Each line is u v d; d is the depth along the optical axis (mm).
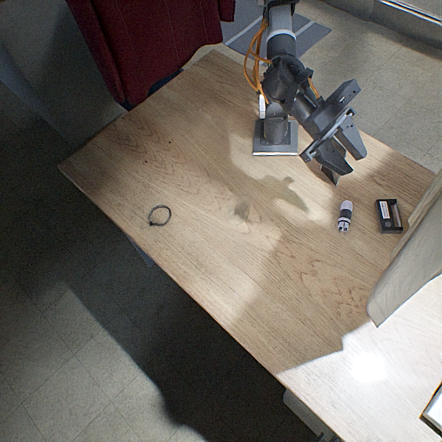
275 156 1115
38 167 2406
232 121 1198
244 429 1594
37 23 1839
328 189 1043
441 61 2495
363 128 2294
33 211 2246
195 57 2761
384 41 2641
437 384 790
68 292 1974
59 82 2104
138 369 1754
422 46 2580
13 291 2009
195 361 1745
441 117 2275
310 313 887
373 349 835
